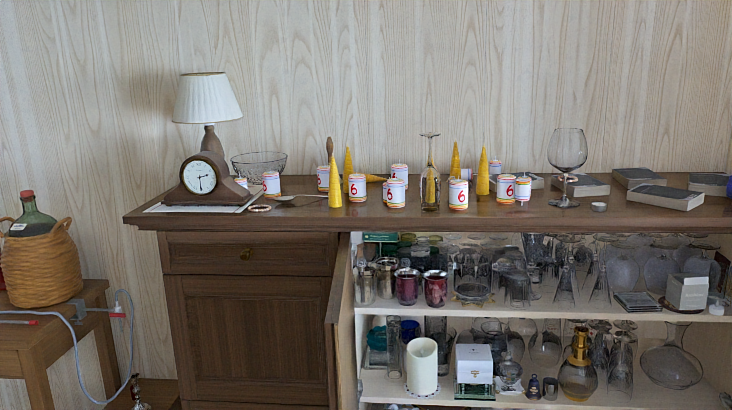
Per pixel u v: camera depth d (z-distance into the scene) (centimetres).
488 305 170.3
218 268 168.6
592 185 168.1
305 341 173.6
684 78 185.2
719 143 189.7
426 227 156.7
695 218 145.7
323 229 160.6
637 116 190.2
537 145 196.7
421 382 177.9
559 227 152.3
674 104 187.8
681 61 183.8
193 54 201.3
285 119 204.2
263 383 178.8
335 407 114.3
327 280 165.6
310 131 204.4
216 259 168.7
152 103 208.2
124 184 218.7
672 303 165.9
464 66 192.0
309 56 196.9
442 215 154.5
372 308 171.1
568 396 175.5
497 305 170.1
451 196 158.8
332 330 109.4
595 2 181.8
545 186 180.2
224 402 182.1
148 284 230.2
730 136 188.2
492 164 191.1
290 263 165.8
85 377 247.0
